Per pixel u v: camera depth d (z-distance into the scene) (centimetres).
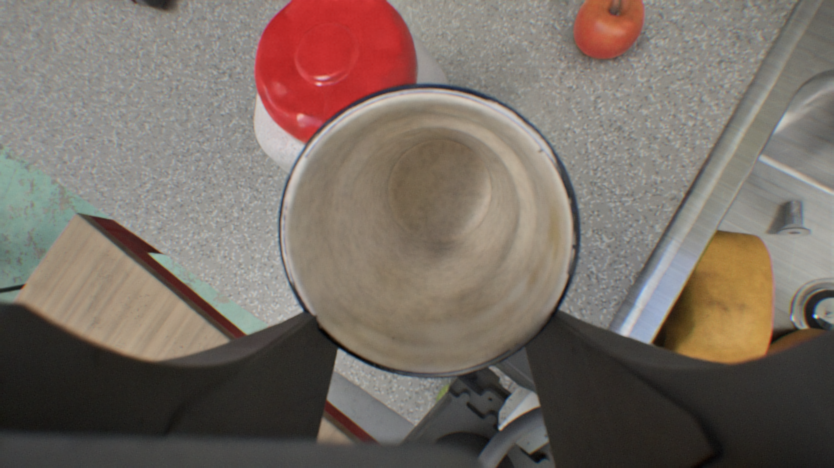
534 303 11.7
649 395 6.6
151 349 44.9
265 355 8.6
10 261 155.7
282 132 29.9
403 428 105.3
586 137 41.6
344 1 26.7
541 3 43.6
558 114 42.2
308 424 11.5
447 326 14.0
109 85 50.0
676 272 38.9
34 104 51.3
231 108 47.4
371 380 42.1
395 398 41.6
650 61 41.5
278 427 9.4
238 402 7.5
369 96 10.3
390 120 12.7
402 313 14.8
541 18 43.5
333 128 10.6
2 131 51.6
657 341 51.2
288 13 27.4
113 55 50.4
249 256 45.3
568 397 10.3
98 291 46.5
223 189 46.5
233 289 45.2
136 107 49.2
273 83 26.7
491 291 14.8
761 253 45.5
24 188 158.1
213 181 46.8
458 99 10.1
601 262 40.2
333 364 13.9
